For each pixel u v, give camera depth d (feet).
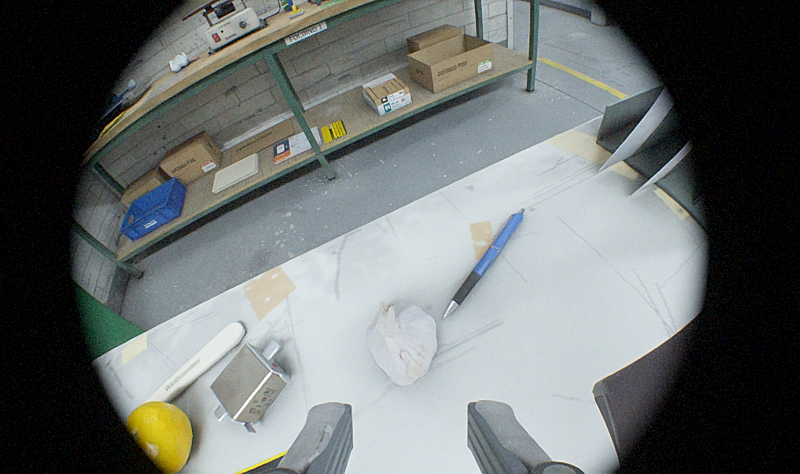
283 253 4.855
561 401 0.586
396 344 0.623
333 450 0.206
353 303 0.880
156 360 0.942
